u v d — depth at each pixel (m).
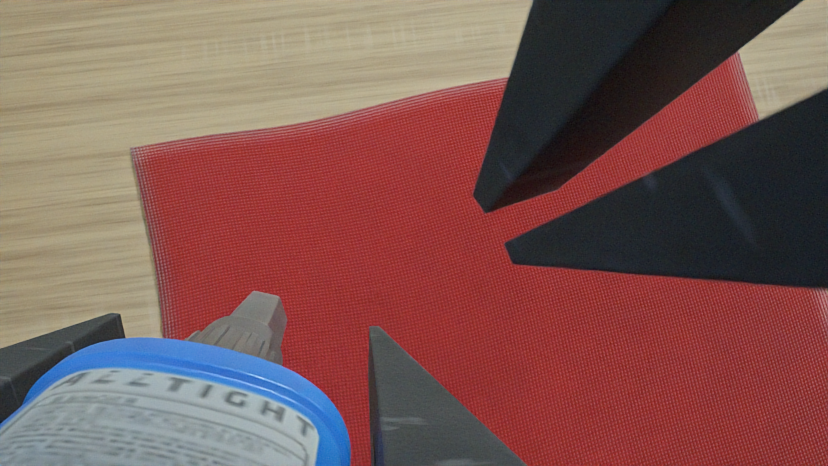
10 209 0.294
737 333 0.291
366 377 0.282
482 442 0.068
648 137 0.310
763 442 0.282
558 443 0.278
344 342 0.285
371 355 0.094
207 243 0.292
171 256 0.290
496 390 0.283
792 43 0.326
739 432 0.282
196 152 0.301
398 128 0.306
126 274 0.290
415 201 0.299
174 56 0.313
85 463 0.054
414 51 0.318
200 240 0.292
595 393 0.284
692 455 0.280
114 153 0.301
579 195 0.303
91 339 0.094
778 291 0.296
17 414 0.063
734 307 0.294
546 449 0.278
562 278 0.294
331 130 0.305
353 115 0.307
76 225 0.294
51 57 0.310
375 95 0.312
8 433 0.058
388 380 0.083
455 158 0.304
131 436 0.059
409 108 0.309
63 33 0.313
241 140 0.303
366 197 0.299
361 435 0.277
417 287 0.291
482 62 0.318
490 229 0.298
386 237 0.295
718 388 0.286
